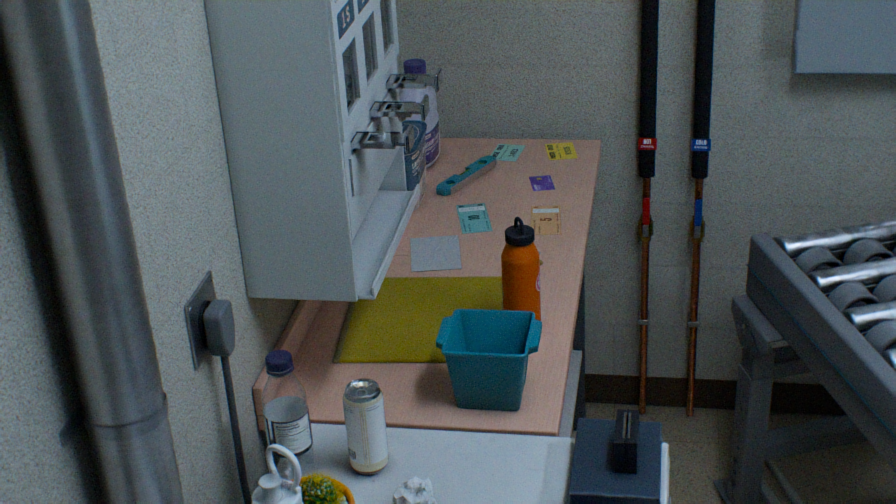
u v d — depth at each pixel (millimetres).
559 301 2589
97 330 1486
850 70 3117
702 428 3671
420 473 2077
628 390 3778
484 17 3317
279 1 1955
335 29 1976
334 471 1907
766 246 2981
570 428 3236
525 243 2388
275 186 2108
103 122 1401
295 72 2006
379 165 2328
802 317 2828
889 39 3066
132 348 1515
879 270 2875
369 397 2011
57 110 1360
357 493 2039
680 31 3248
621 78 3333
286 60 1999
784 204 3424
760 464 3225
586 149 3274
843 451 3541
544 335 2475
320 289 2189
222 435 2118
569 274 2688
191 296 1957
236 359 2177
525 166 3199
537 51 3337
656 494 1920
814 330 2780
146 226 1787
